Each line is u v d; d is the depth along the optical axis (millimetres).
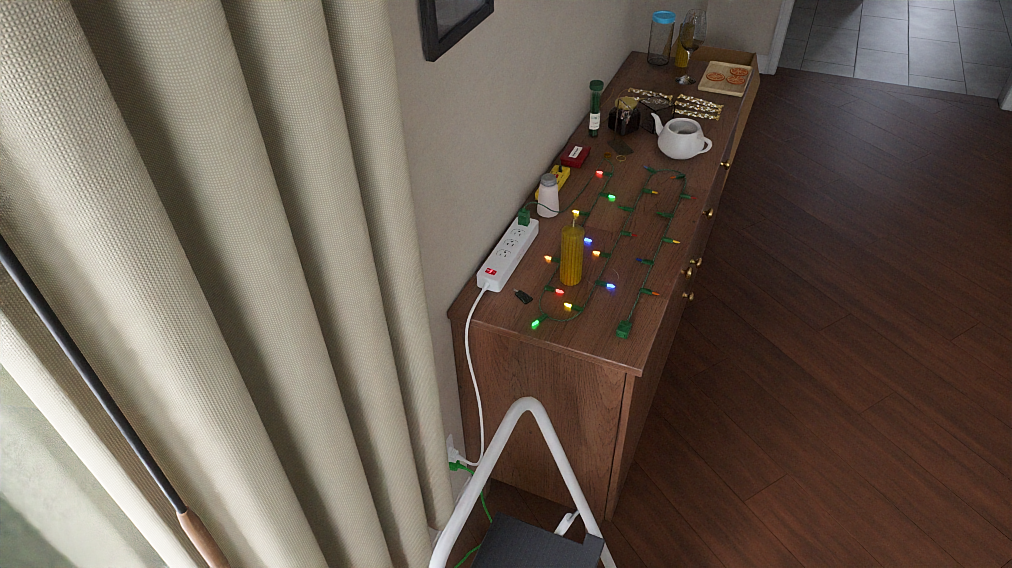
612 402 1443
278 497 711
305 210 697
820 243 2858
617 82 2257
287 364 693
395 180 799
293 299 653
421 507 1156
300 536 776
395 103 748
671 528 1921
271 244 602
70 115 399
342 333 820
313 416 756
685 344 2446
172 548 671
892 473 2036
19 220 473
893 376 2314
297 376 707
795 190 3152
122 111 534
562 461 1295
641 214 1704
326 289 774
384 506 1113
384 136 754
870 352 2397
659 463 2080
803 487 2008
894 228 2922
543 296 1487
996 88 3862
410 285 913
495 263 1518
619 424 1484
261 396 770
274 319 649
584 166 1876
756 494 1995
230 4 565
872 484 2010
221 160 529
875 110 3702
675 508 1968
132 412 629
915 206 3038
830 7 4838
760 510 1956
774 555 1856
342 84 719
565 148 1950
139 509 619
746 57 3563
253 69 602
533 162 1748
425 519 1195
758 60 4034
